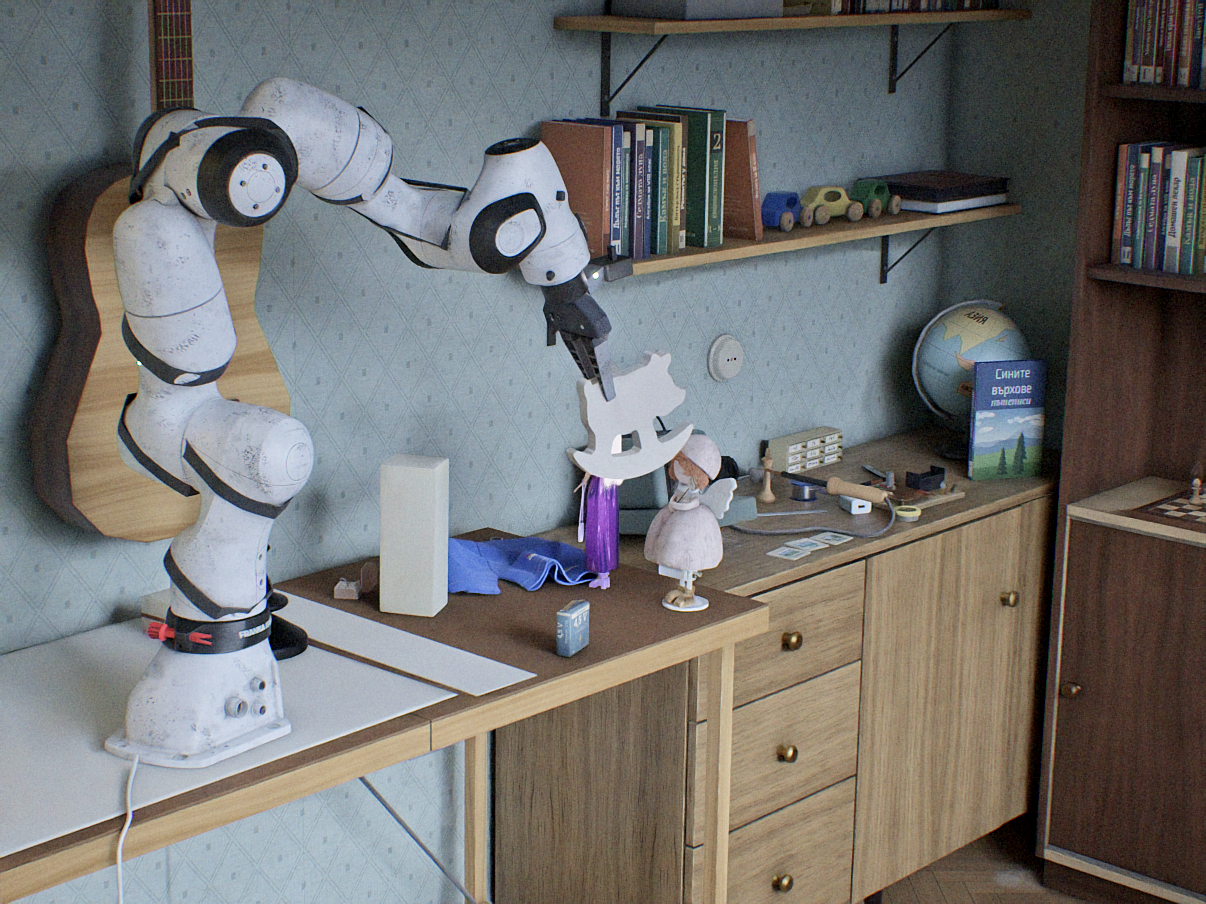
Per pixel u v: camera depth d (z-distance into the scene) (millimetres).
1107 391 3912
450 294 3363
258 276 2923
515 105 3398
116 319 2765
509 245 2648
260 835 3262
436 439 3394
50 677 2744
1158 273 3728
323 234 3155
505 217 2634
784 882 3475
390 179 2662
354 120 2472
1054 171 4146
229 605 2522
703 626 2984
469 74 3315
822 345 4101
